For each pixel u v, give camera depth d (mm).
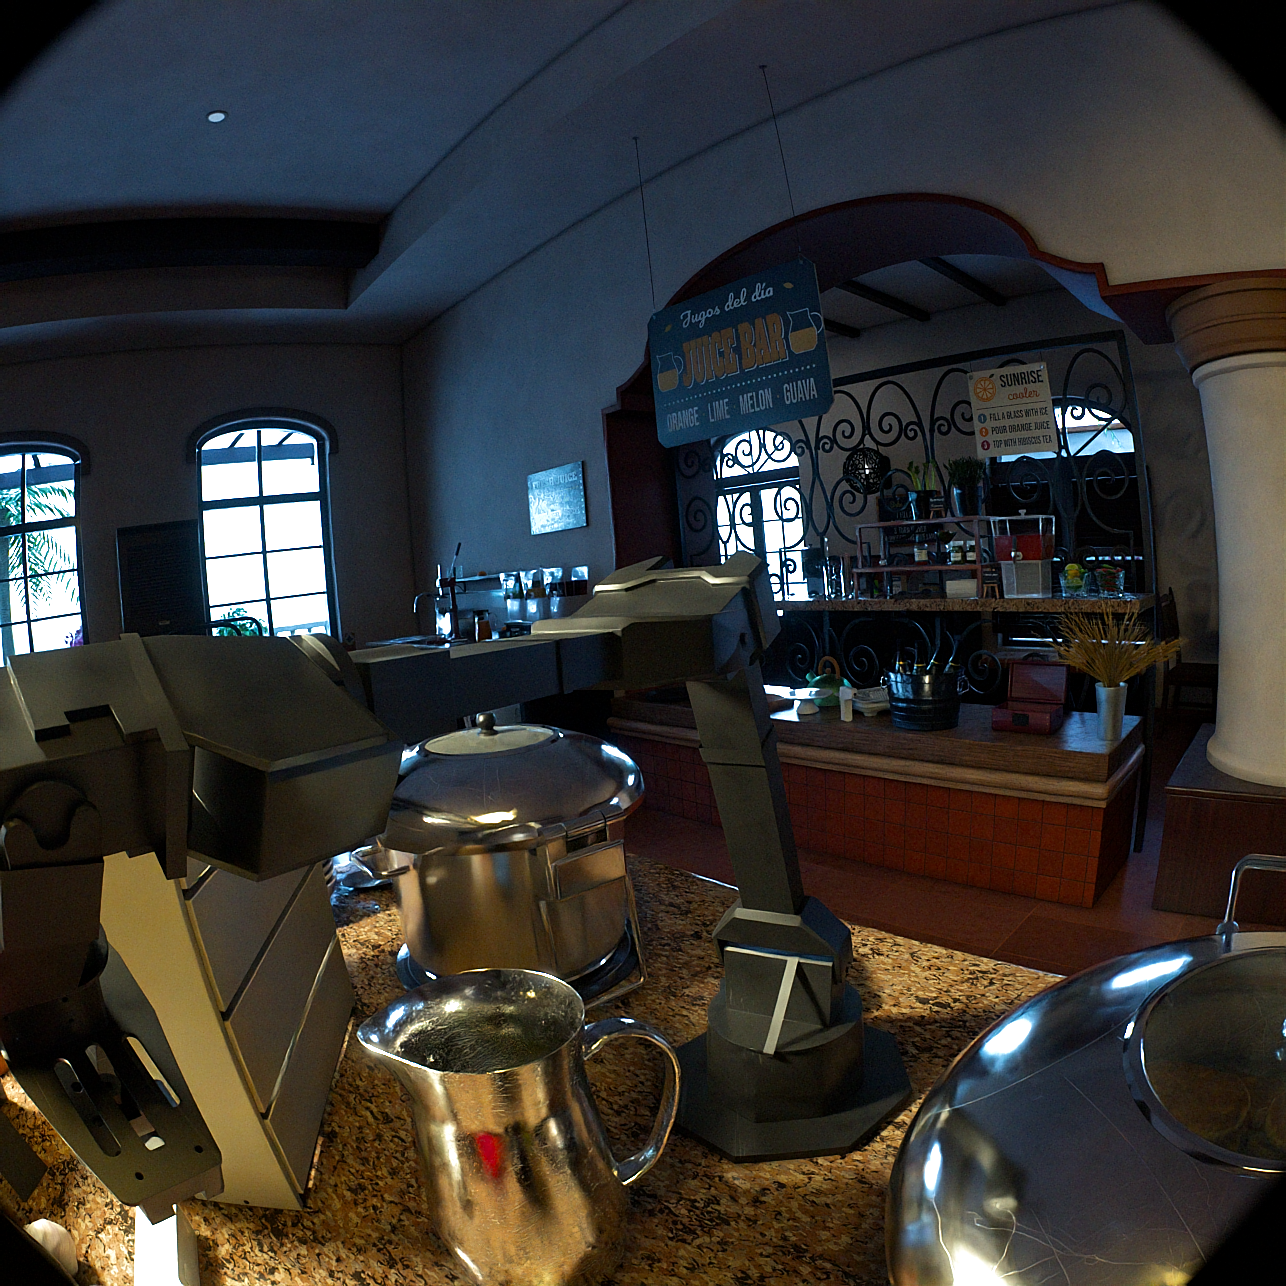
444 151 3871
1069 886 2437
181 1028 381
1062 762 2424
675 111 3048
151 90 2341
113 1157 142
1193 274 1842
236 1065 392
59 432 4600
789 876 498
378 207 4479
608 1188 357
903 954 753
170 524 4879
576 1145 342
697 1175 461
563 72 2981
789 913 510
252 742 168
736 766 472
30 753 130
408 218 4379
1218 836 2006
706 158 3487
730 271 3647
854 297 5340
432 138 3682
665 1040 395
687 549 4822
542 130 3170
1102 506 4808
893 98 2580
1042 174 2190
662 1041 391
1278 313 1587
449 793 704
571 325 4566
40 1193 328
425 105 3293
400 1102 561
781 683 7769
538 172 3616
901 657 3073
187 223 3851
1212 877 2020
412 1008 389
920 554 3197
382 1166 472
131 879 369
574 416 4663
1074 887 2420
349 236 4630
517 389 5116
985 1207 224
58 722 140
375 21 2412
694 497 4595
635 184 3878
